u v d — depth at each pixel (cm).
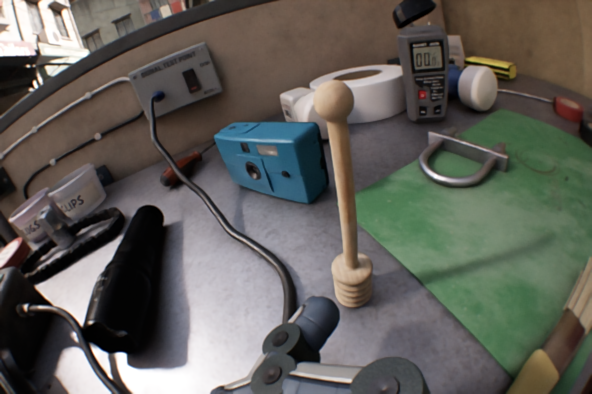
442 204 14.2
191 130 43.4
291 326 7.3
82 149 38.6
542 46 22.7
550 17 16.6
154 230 19.6
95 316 10.1
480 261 9.7
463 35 42.9
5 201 36.3
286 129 18.5
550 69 23.1
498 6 28.6
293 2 37.6
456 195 14.3
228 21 36.6
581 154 9.8
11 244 24.6
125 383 9.8
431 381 6.5
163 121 41.2
